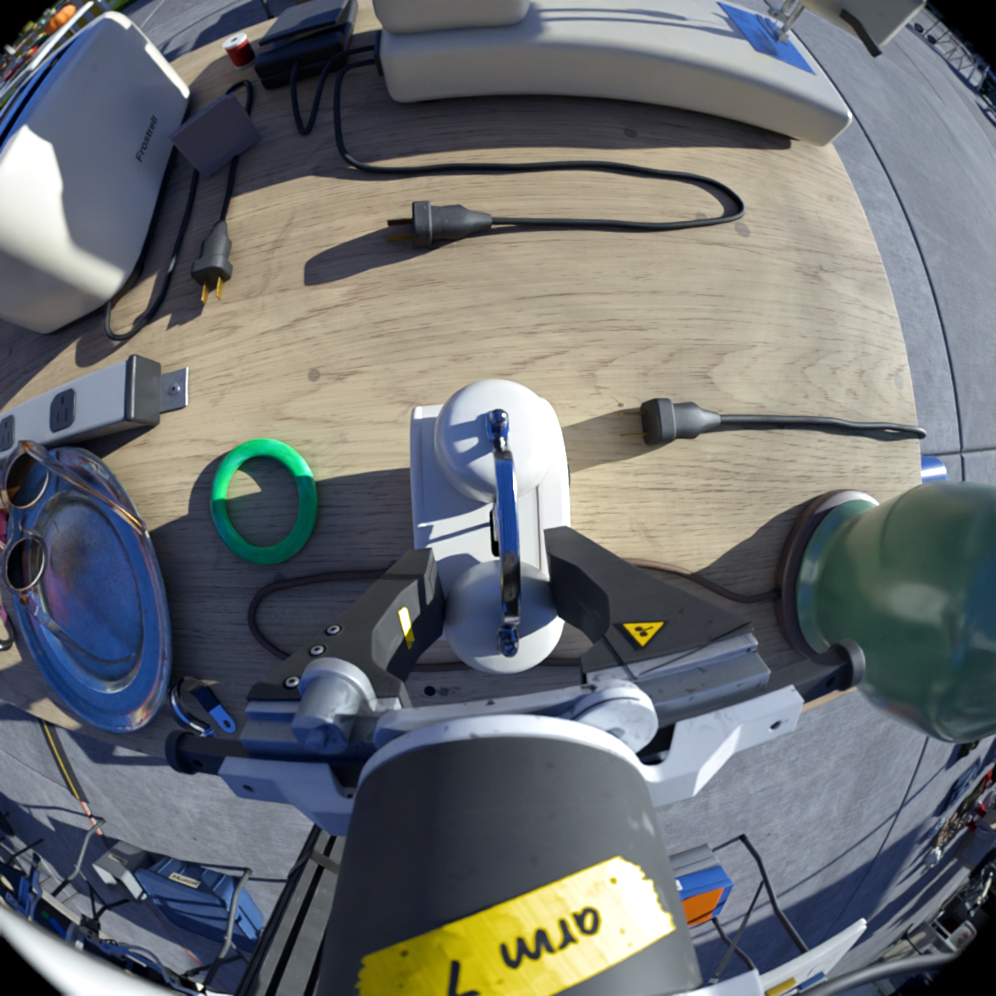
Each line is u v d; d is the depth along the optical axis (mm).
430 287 274
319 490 276
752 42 194
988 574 105
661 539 281
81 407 238
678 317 277
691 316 277
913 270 1143
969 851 1072
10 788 1138
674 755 75
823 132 235
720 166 274
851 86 1112
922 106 1116
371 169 266
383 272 273
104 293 241
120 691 265
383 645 128
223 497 270
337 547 277
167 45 1046
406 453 277
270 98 266
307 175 270
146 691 265
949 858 1297
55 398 235
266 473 275
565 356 277
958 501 141
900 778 1206
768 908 1213
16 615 252
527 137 272
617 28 194
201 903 949
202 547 276
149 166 227
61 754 1130
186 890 950
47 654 263
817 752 1182
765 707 79
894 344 280
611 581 127
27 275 164
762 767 1178
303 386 274
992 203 1143
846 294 279
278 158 268
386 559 278
